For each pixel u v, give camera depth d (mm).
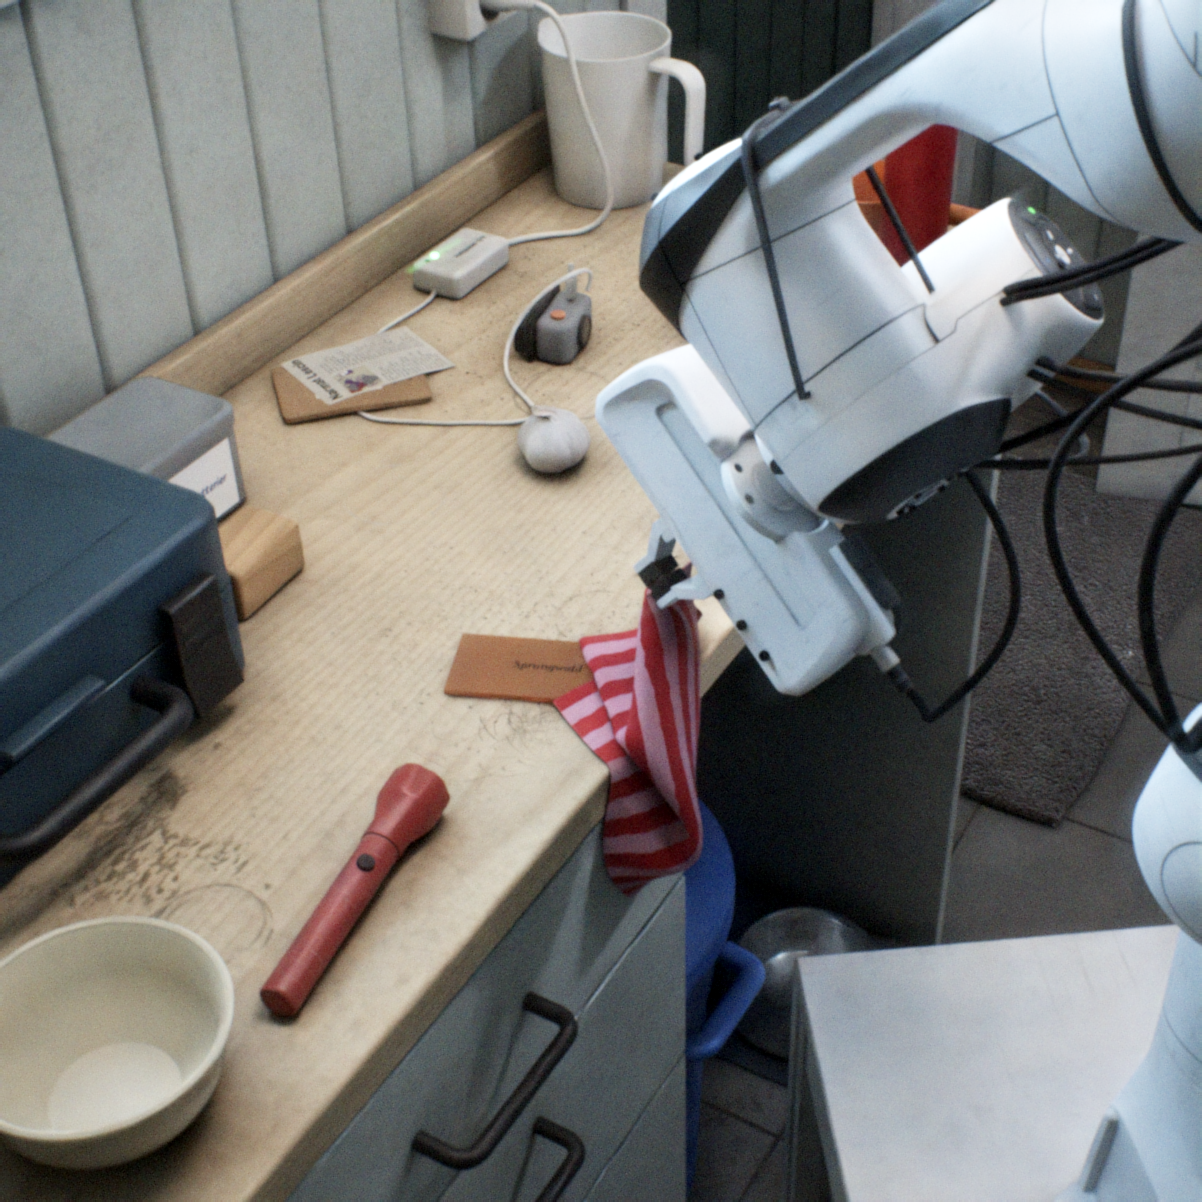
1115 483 2816
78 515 1055
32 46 1162
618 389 997
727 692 2052
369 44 1456
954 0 667
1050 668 2507
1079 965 1080
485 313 1495
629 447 1009
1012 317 807
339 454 1332
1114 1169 911
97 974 903
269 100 1371
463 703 1110
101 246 1263
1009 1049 1032
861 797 2034
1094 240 2917
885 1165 973
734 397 819
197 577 1052
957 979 1073
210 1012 885
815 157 740
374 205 1525
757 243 780
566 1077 1151
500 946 1005
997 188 2953
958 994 1064
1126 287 2933
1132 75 600
